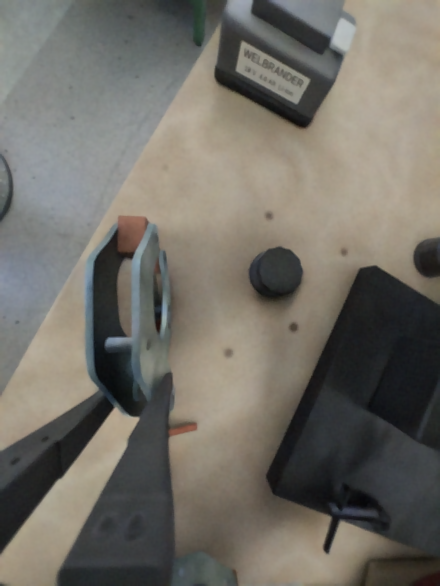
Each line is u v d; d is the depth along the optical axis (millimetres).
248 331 198
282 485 179
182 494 186
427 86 236
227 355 194
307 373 206
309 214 210
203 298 192
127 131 1001
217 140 197
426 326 205
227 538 191
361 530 212
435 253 207
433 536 202
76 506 172
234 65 177
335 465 187
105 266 88
